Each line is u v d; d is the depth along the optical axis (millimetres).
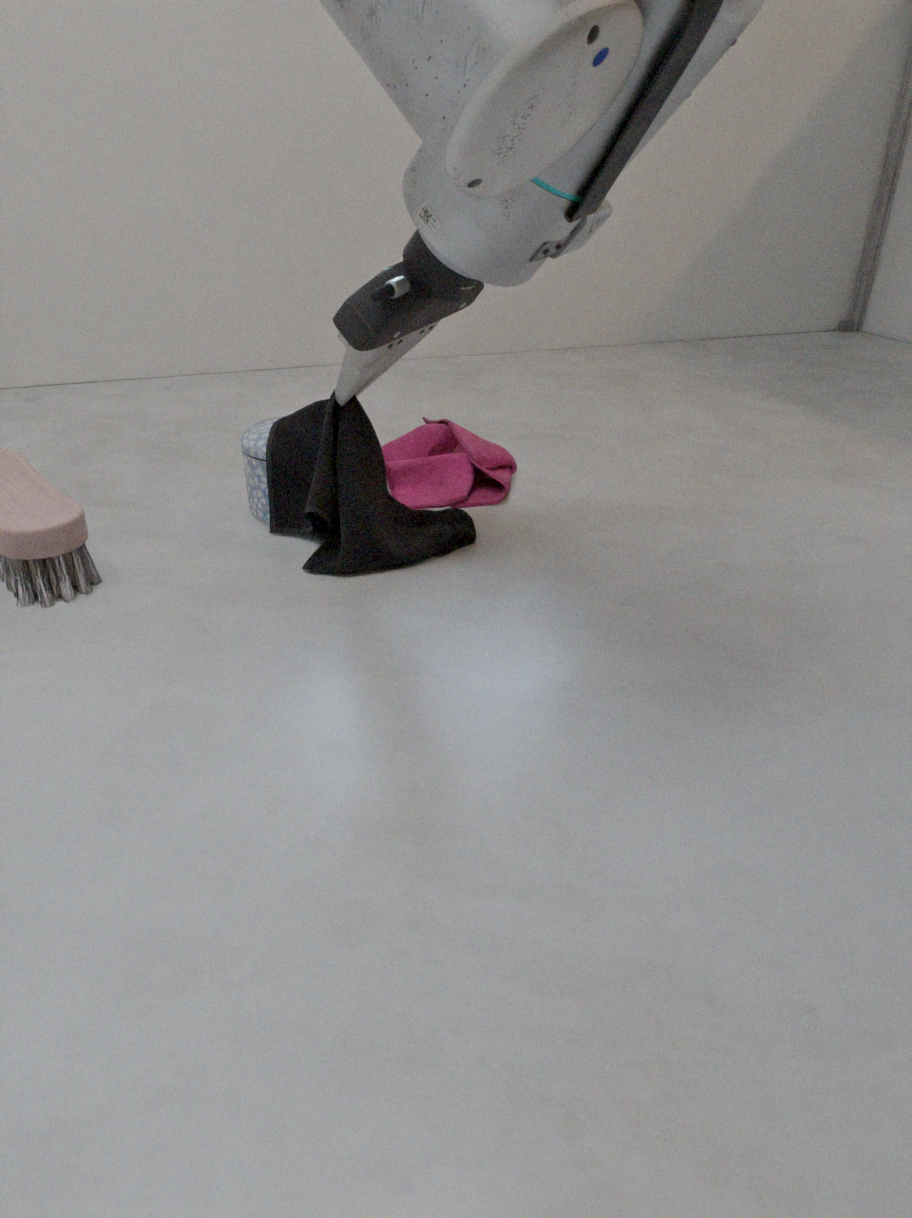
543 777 444
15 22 918
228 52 1005
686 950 350
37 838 397
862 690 521
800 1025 321
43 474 813
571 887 379
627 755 461
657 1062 307
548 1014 323
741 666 542
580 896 374
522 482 823
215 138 1040
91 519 722
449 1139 282
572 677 527
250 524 720
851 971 343
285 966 339
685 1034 317
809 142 1353
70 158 993
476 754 459
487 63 323
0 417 969
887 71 1348
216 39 994
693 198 1320
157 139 1017
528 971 340
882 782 446
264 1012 321
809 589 638
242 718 482
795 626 589
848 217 1446
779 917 366
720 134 1289
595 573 654
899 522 757
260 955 343
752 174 1340
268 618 582
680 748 467
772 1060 309
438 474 781
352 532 634
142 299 1090
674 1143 282
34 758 447
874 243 1467
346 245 1155
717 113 1272
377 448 665
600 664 540
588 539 709
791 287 1467
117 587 616
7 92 943
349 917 361
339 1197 265
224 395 1069
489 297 1267
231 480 810
